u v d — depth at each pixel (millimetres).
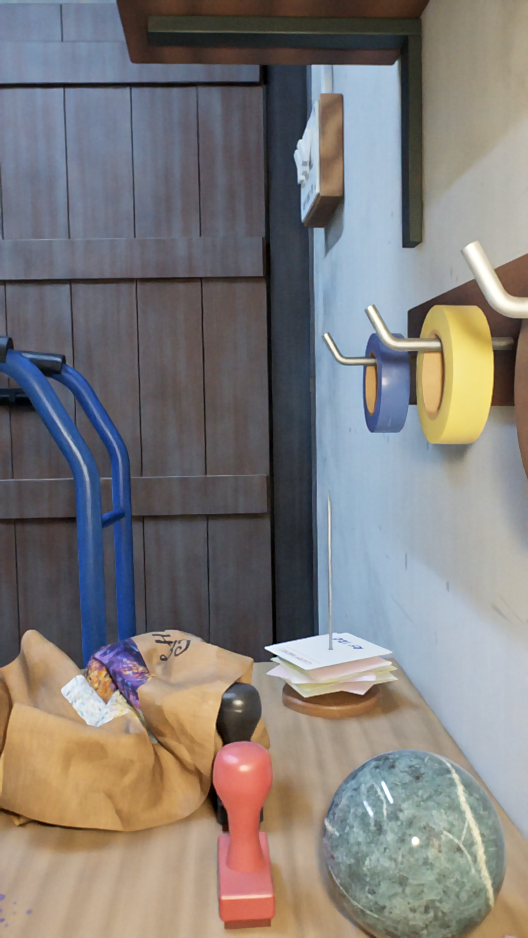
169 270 2040
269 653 2135
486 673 487
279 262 2085
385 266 739
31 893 375
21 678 517
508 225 435
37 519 2090
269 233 2079
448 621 564
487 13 460
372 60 663
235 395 2082
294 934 343
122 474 1083
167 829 430
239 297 2064
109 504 2079
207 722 434
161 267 2039
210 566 2113
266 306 2068
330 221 1061
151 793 440
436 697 599
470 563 513
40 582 2103
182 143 2032
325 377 1140
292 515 2136
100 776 430
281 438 2119
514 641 440
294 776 488
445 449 562
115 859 402
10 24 1998
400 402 511
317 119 945
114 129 2024
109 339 2062
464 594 526
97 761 428
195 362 2073
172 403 2079
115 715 459
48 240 2026
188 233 2049
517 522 432
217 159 2037
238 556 2113
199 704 439
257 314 2069
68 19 2002
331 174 945
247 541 2111
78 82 2000
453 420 366
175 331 2066
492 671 476
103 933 346
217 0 560
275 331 2098
